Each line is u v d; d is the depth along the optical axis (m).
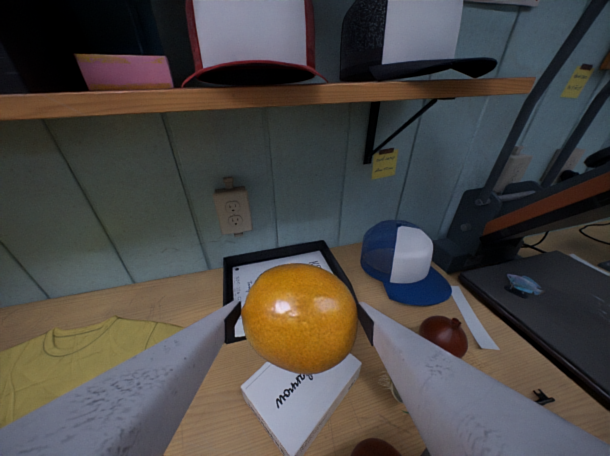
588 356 0.464
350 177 0.647
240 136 0.523
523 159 0.725
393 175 0.679
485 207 0.673
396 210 0.762
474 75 0.368
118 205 0.533
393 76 0.306
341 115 0.554
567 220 0.477
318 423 0.333
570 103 0.705
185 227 0.602
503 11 0.524
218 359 0.461
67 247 0.554
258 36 0.272
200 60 0.301
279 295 0.131
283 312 0.127
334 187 0.651
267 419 0.335
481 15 0.517
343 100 0.299
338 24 0.461
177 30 0.408
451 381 0.072
